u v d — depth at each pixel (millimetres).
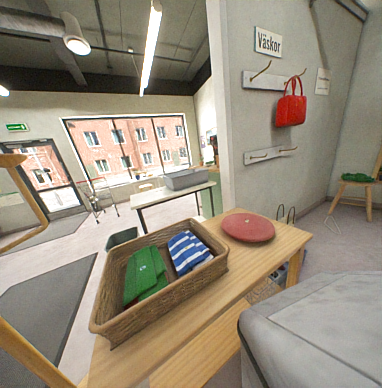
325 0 972
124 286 467
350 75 1416
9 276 1539
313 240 1261
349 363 131
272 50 847
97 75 3057
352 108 1492
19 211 2980
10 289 1331
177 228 667
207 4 693
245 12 709
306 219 1594
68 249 1893
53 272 1465
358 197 1540
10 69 2484
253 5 721
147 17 2073
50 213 3324
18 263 1770
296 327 203
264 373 233
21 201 2955
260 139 994
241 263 480
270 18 790
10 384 684
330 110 1391
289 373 162
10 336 355
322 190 1805
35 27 1506
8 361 777
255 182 1086
